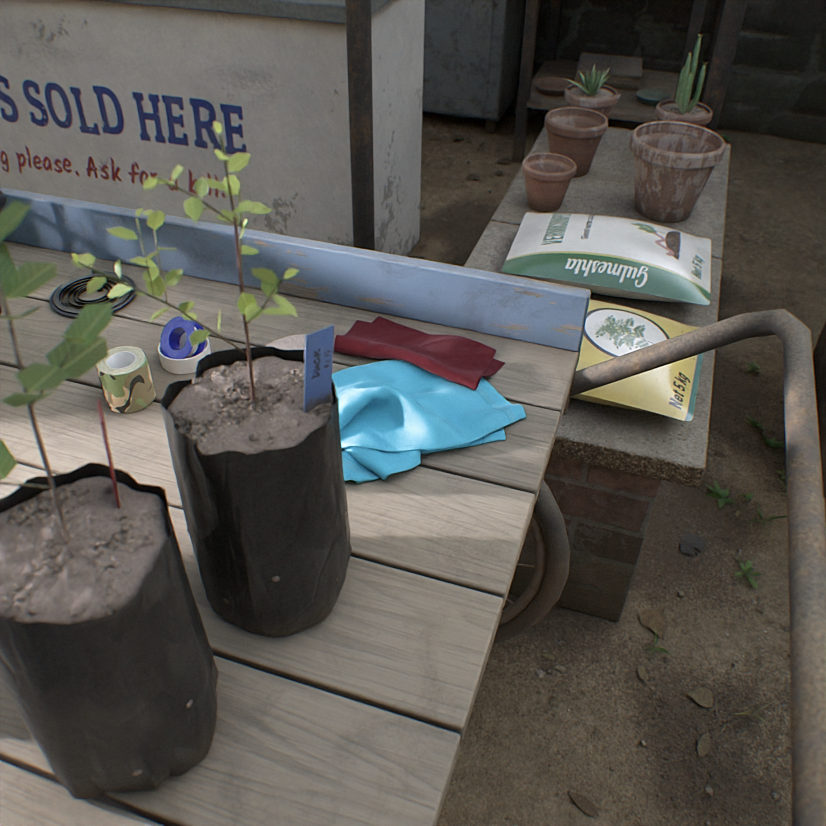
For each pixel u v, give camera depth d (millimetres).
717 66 2095
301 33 1842
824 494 1813
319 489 553
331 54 1850
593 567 1488
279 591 591
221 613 626
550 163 1841
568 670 1481
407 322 978
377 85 2048
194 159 2147
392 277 952
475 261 1655
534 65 3538
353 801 538
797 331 736
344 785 546
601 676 1471
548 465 1371
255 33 1877
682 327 1357
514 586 1593
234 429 528
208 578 600
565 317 910
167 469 779
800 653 479
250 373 535
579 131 1873
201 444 520
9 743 564
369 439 791
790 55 3264
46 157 2303
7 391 868
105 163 2249
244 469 514
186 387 565
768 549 1712
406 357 883
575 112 1986
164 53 1983
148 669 463
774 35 3254
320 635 638
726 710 1423
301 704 592
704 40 3354
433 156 3283
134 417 838
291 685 604
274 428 529
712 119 2179
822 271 2617
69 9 1991
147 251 1050
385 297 973
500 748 1364
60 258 1089
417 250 2682
